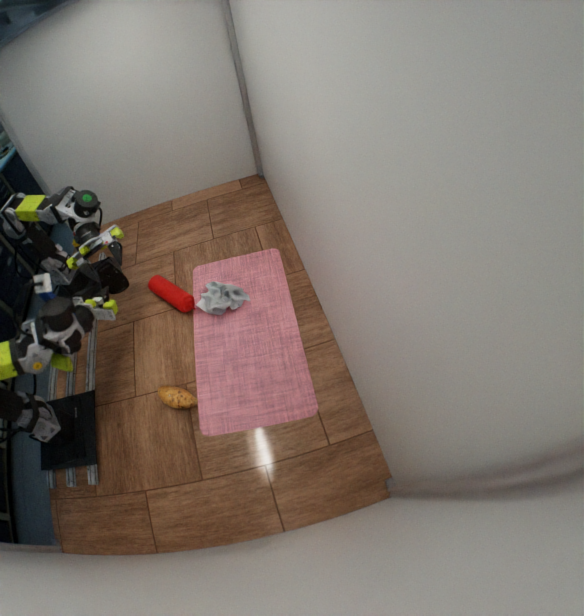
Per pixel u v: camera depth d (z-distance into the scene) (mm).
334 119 341
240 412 701
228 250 1018
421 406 345
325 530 399
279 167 824
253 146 1145
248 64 761
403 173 242
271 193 1176
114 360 816
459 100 147
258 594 151
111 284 738
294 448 642
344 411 679
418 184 226
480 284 189
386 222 306
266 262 966
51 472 606
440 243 223
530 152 115
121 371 794
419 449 384
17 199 660
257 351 792
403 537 199
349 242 446
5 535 906
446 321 246
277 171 878
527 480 146
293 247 993
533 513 109
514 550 82
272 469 618
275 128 701
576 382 119
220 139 1101
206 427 686
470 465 249
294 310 854
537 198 122
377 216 323
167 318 884
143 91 866
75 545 505
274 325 832
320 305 855
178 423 697
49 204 642
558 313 126
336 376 731
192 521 557
